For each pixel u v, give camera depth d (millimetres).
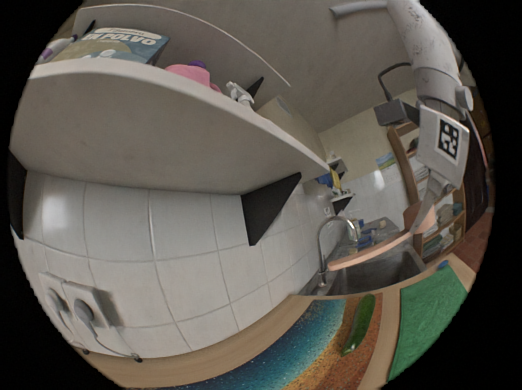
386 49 426
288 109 1247
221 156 182
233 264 318
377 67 733
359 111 1557
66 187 86
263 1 338
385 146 1331
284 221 541
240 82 434
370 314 108
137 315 105
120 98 59
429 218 51
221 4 336
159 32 162
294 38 661
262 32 615
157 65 270
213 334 182
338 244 1020
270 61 888
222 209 359
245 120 125
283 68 965
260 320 272
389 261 420
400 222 1072
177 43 226
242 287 304
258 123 138
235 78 413
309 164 272
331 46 678
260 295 329
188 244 261
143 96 69
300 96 1318
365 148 1565
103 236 136
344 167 1486
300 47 743
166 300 172
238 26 548
